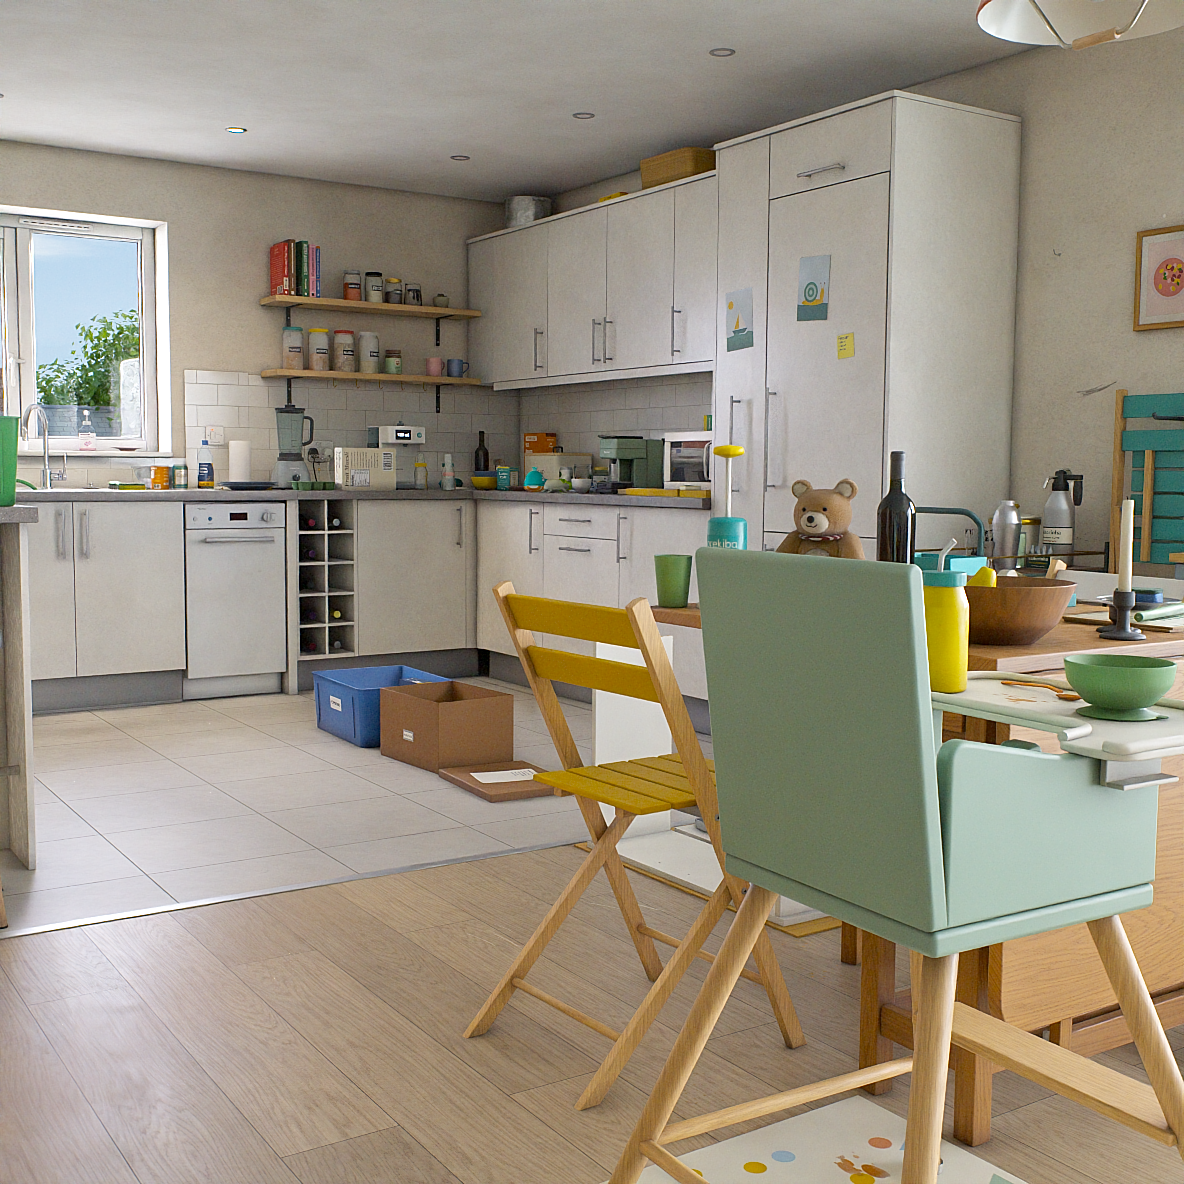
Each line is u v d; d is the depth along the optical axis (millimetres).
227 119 5568
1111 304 4362
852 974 2802
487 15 4270
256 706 5903
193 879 3415
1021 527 4165
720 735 1598
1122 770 1460
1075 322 4476
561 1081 2301
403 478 6807
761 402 4895
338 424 6866
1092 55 4382
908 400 4428
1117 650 2092
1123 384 4337
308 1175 1989
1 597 3622
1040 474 4616
